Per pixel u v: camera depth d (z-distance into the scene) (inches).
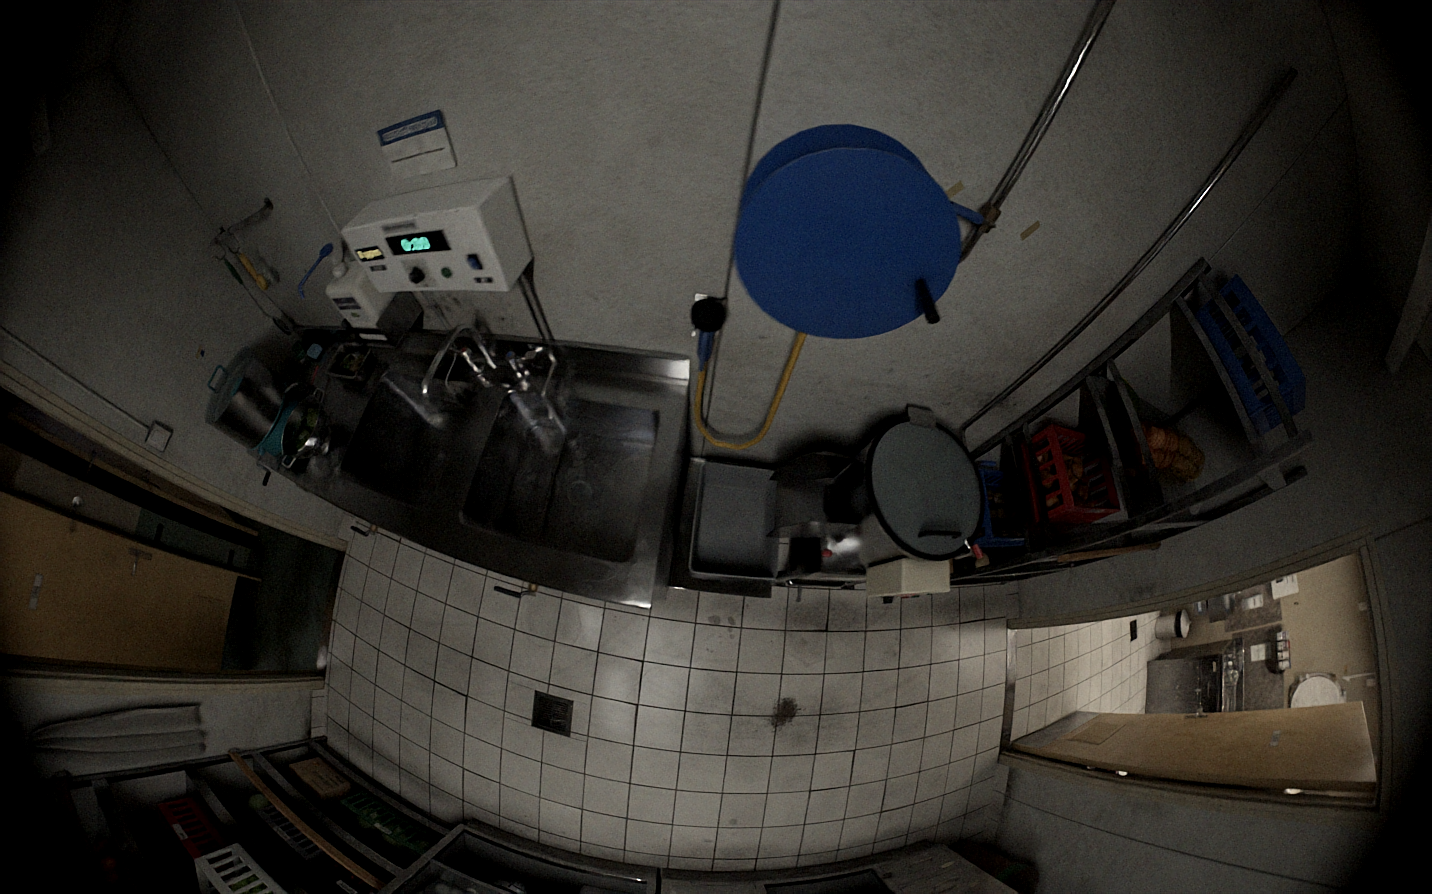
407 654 45.34
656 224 24.14
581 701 49.78
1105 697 51.22
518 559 29.62
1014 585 65.58
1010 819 32.71
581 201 22.24
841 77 13.34
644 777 44.26
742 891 27.80
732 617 61.16
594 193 21.67
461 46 9.95
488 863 23.34
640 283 29.61
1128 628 62.15
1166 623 56.65
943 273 17.41
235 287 17.89
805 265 18.87
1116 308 20.68
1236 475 8.97
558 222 23.84
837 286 19.86
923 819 40.50
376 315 25.39
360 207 18.66
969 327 28.63
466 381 37.43
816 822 41.52
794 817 42.13
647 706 51.36
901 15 9.13
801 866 35.68
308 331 33.77
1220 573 16.60
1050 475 36.09
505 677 48.92
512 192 20.40
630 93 15.13
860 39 11.03
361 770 27.22
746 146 18.25
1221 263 9.94
